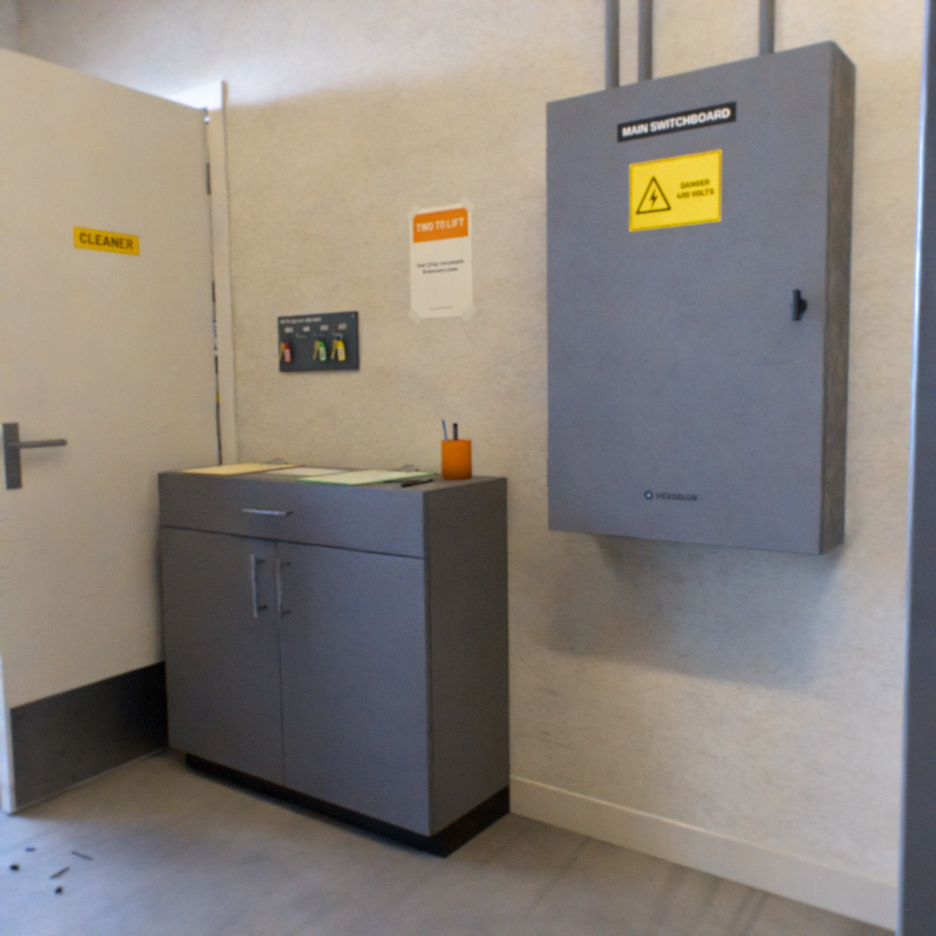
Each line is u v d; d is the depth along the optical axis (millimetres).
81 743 2695
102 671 2746
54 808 2566
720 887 2119
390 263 2606
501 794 2464
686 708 2191
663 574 2197
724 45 2012
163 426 2896
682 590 2172
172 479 2670
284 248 2846
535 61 2285
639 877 2166
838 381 1853
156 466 2880
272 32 2800
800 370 1792
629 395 2007
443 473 2386
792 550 1829
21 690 2534
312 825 2444
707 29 2031
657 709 2235
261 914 2037
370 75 2593
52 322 2569
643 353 1980
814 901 2039
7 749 2507
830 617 1980
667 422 1961
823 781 2017
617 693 2296
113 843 2364
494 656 2408
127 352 2776
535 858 2259
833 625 1978
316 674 2387
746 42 1984
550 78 2265
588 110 2008
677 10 2067
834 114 1743
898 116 1825
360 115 2626
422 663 2175
